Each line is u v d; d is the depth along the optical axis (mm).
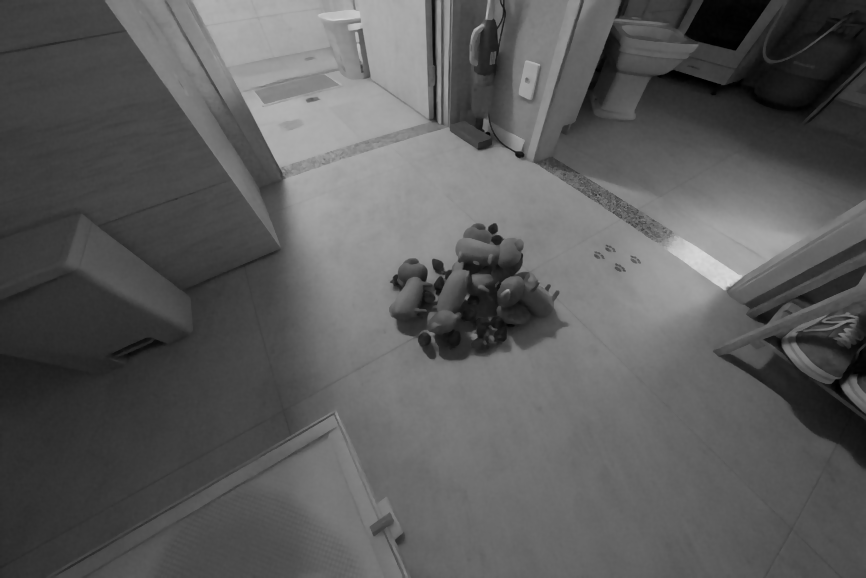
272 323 735
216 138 715
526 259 858
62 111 426
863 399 449
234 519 479
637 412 588
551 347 685
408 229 943
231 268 837
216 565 440
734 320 719
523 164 1187
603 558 447
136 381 639
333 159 1236
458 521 484
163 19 658
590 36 837
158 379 643
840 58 1341
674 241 903
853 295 416
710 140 1351
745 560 435
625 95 1387
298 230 953
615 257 861
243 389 630
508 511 492
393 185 1100
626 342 688
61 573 418
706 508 482
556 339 697
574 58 871
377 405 610
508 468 534
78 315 513
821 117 1455
